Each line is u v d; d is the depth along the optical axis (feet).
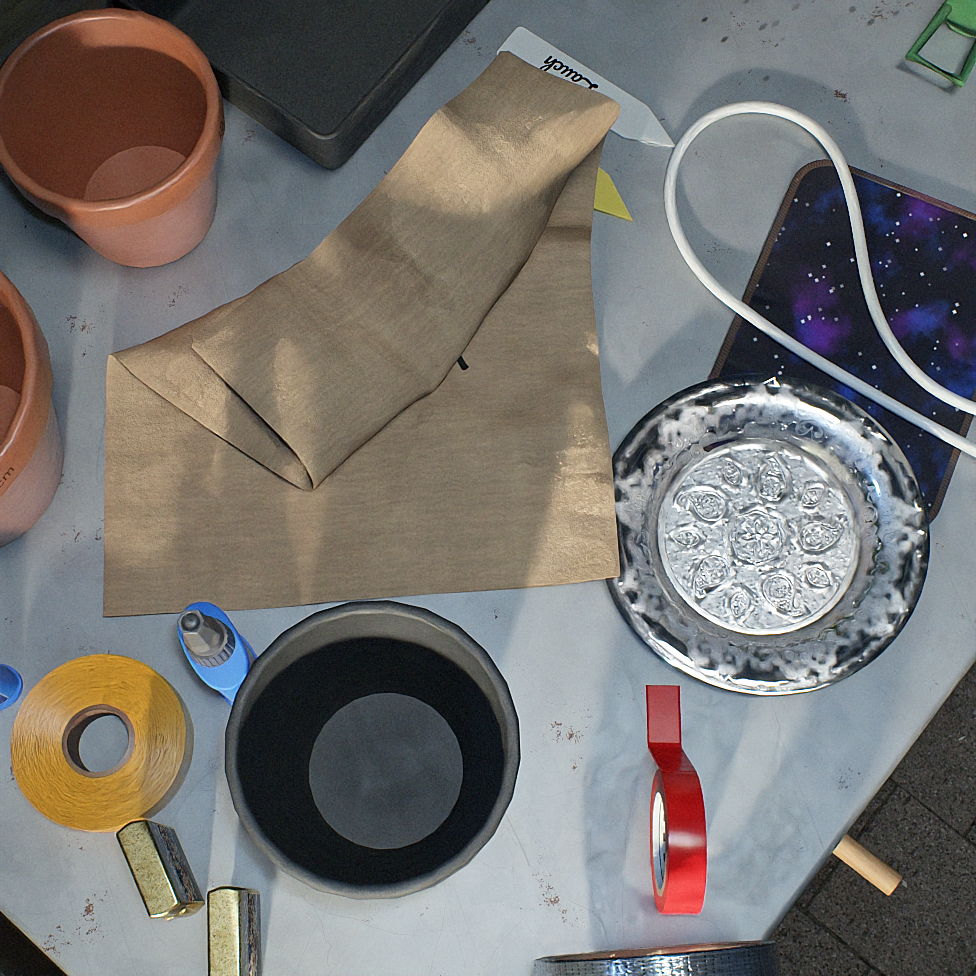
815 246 2.258
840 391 2.187
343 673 1.924
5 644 2.067
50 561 2.103
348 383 2.093
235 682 1.849
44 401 1.826
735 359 2.200
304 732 1.956
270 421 2.060
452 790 1.994
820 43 2.379
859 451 2.118
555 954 1.951
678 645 2.042
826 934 4.632
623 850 1.992
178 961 1.942
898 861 4.702
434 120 2.047
